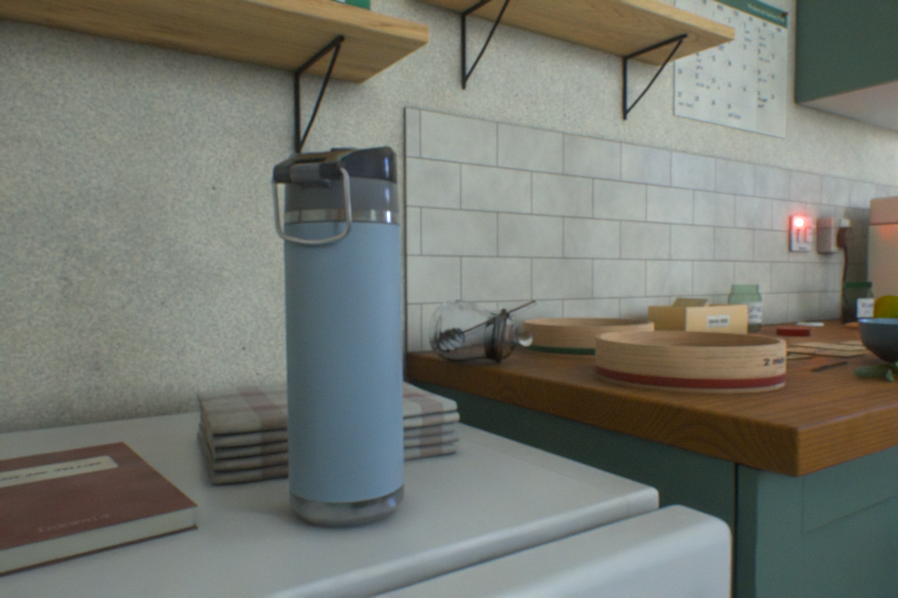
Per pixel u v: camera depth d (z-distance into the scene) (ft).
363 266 1.328
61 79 2.375
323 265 1.315
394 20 2.429
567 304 3.781
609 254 3.961
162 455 1.934
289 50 2.591
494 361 2.835
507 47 3.504
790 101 5.056
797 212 5.124
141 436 2.170
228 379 2.741
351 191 1.315
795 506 1.801
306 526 1.372
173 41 2.488
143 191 2.538
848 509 1.973
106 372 2.486
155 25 2.331
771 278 4.950
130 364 2.531
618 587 1.223
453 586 1.128
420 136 3.197
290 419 1.391
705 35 3.647
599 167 3.890
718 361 2.030
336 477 1.332
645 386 2.124
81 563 1.199
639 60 4.062
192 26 2.341
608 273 3.962
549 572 1.179
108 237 2.475
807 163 5.223
